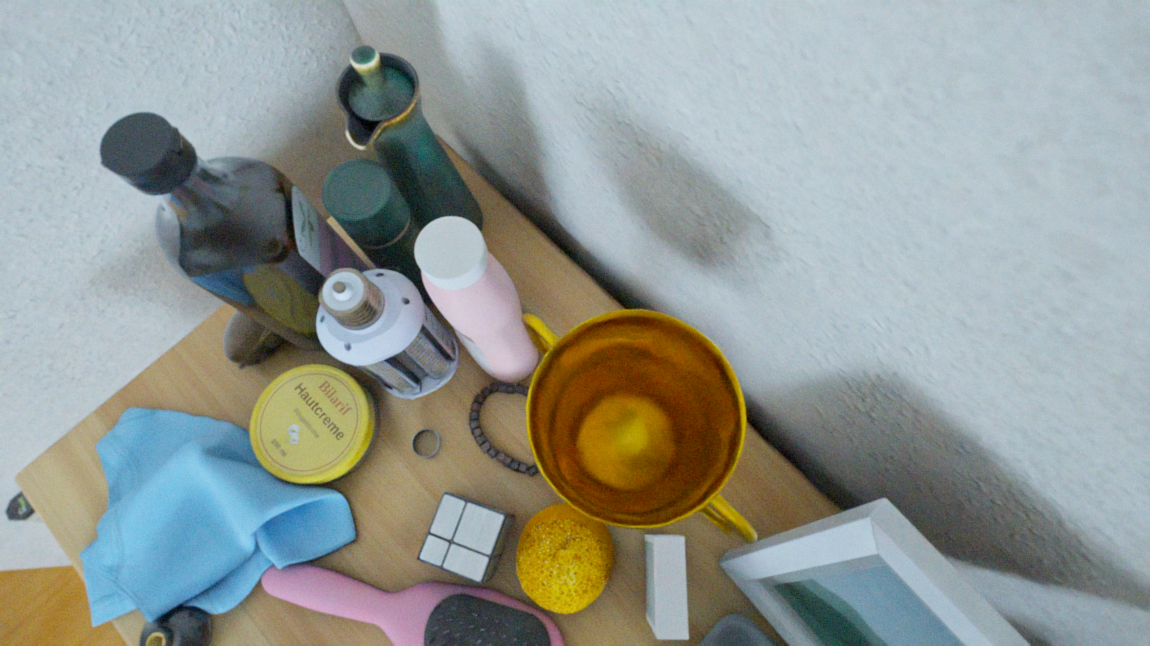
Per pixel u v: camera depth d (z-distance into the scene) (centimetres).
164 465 48.5
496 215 58.3
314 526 49.7
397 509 50.7
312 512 50.3
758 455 51.4
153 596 47.4
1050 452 28.0
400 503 50.8
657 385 37.3
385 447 52.2
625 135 36.6
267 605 48.8
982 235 22.1
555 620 48.0
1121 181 17.2
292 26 57.9
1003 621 28.9
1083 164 17.6
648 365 36.2
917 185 22.7
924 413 33.7
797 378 43.1
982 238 22.2
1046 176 18.7
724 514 28.5
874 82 20.9
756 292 38.4
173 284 69.2
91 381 70.3
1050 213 19.5
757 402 52.9
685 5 25.1
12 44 43.3
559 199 53.8
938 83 19.2
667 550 40.8
